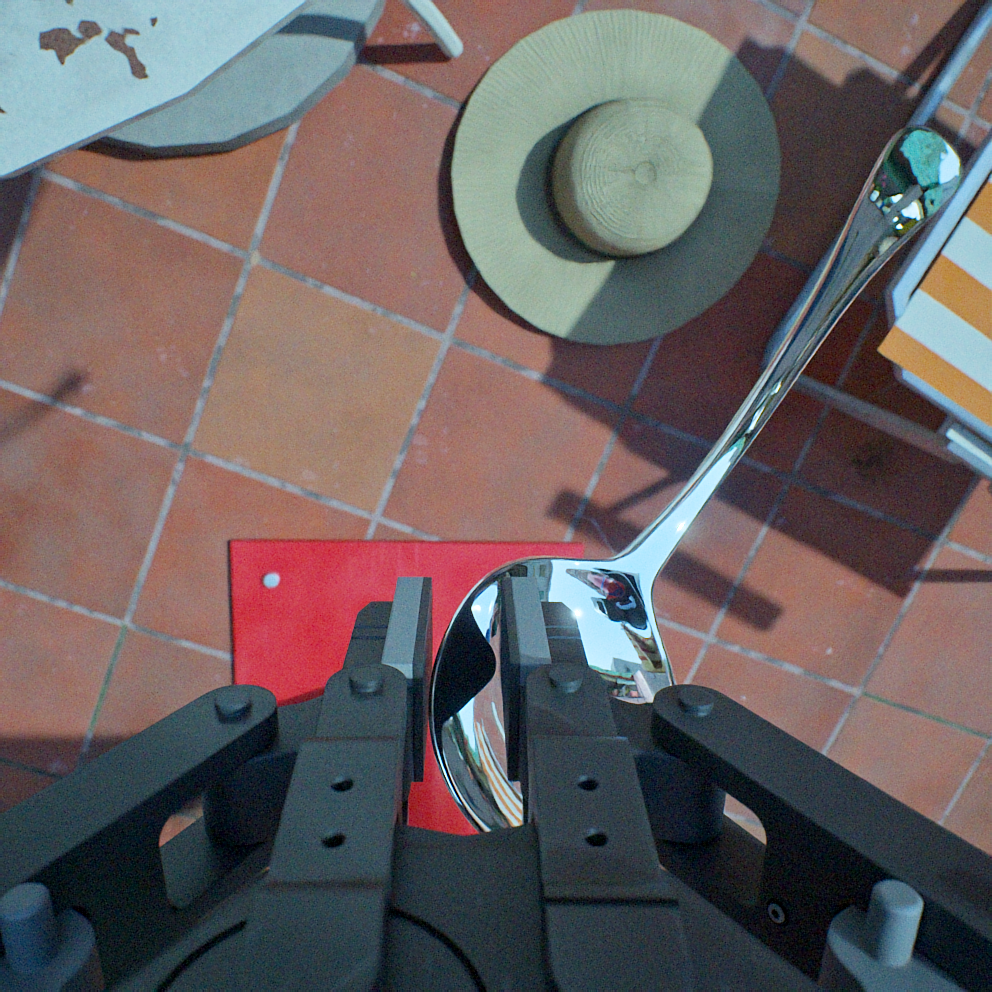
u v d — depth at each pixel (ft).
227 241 3.302
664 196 3.052
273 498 3.586
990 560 4.027
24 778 3.802
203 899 0.375
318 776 0.326
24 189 3.177
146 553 3.593
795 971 0.271
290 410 3.497
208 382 3.437
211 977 0.262
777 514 3.846
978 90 3.446
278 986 0.228
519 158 3.243
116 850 0.327
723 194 3.382
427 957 0.271
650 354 3.596
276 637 3.703
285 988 0.227
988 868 0.306
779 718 4.128
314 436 3.535
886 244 0.797
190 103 2.956
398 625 0.485
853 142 3.451
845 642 4.055
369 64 3.195
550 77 3.208
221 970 0.264
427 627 0.498
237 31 1.035
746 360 3.642
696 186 3.065
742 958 0.272
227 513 3.582
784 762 0.366
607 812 0.309
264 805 0.398
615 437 3.675
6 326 3.297
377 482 3.613
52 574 3.572
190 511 3.564
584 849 0.291
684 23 3.243
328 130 3.238
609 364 3.585
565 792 0.319
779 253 3.542
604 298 3.429
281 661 3.735
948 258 2.405
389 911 0.284
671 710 0.402
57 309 3.302
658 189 3.048
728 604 3.943
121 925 0.335
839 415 3.752
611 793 0.319
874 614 4.032
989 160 2.344
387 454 3.586
